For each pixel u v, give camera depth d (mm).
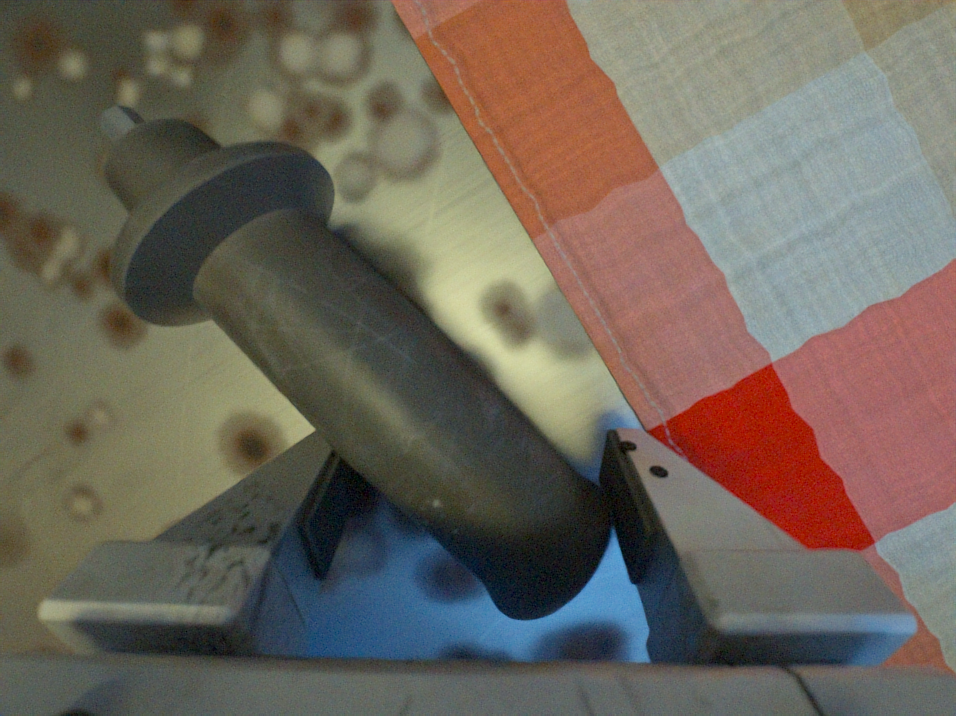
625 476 80
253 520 67
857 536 106
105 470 114
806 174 99
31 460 115
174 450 113
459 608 114
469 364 84
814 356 103
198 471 113
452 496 72
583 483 87
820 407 104
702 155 100
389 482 74
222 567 55
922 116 97
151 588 53
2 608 119
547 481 78
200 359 111
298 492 73
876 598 51
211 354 110
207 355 110
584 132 100
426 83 103
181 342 110
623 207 101
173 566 55
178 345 111
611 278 103
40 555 117
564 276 103
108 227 108
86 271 109
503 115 100
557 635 113
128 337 110
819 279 101
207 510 69
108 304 110
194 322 87
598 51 98
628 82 99
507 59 99
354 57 102
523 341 106
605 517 81
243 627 53
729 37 97
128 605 51
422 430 70
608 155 100
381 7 101
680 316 103
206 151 73
